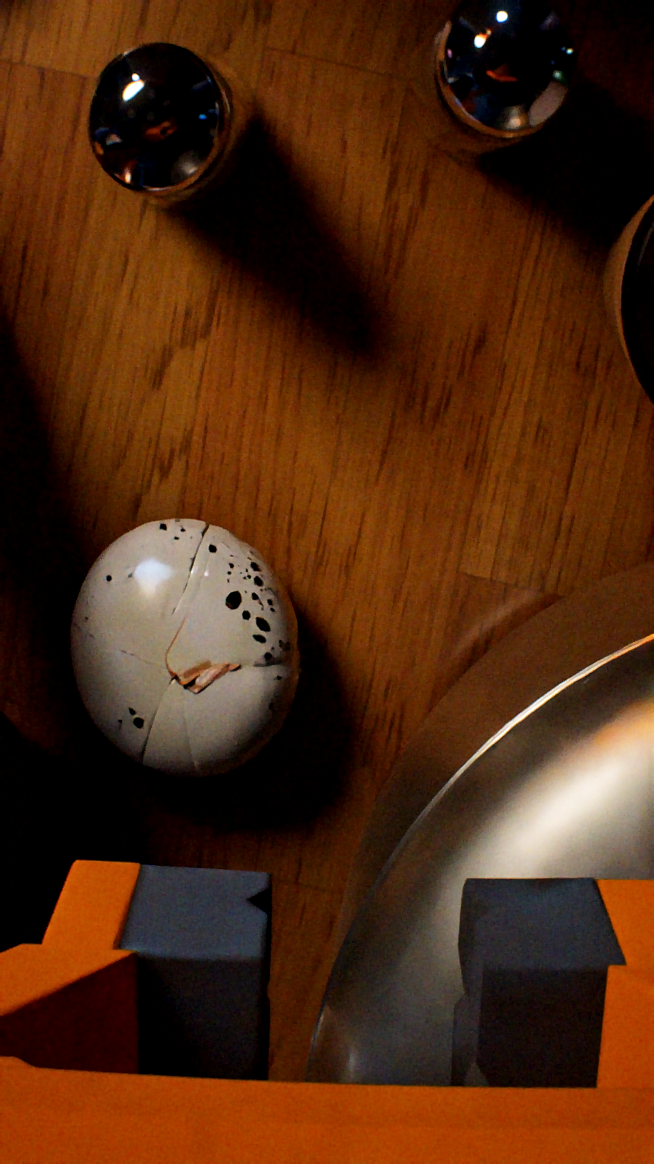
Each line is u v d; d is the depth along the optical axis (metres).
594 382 0.471
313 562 0.481
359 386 0.472
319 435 0.474
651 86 0.455
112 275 0.465
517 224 0.463
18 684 0.489
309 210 0.462
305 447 0.475
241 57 0.453
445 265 0.465
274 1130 0.064
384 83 0.455
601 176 0.460
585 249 0.464
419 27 0.452
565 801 0.358
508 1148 0.064
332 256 0.464
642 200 0.461
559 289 0.466
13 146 0.458
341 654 0.487
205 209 0.462
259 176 0.460
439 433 0.474
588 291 0.466
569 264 0.465
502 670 0.436
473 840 0.366
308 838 0.498
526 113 0.375
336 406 0.473
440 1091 0.070
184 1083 0.069
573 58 0.376
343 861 0.499
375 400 0.472
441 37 0.378
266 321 0.468
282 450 0.475
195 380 0.471
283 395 0.472
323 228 0.463
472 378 0.471
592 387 0.471
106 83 0.375
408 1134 0.065
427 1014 0.364
